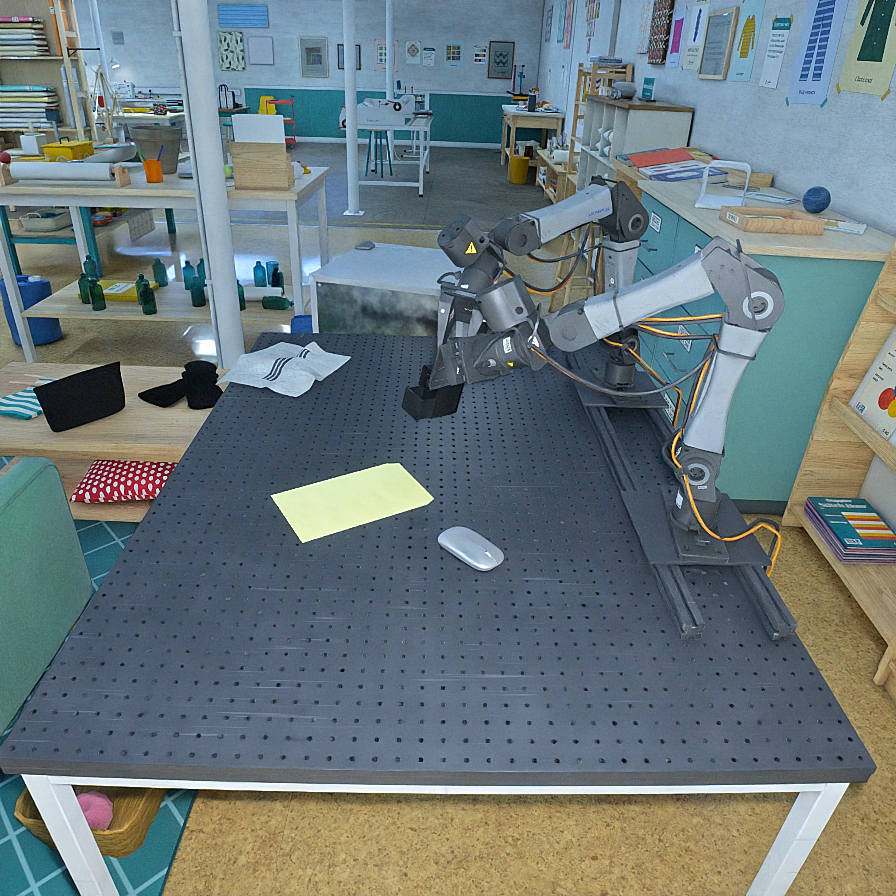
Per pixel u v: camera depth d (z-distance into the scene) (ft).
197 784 2.480
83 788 4.755
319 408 4.836
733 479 7.925
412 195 26.715
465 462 4.256
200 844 4.497
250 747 2.444
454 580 3.287
